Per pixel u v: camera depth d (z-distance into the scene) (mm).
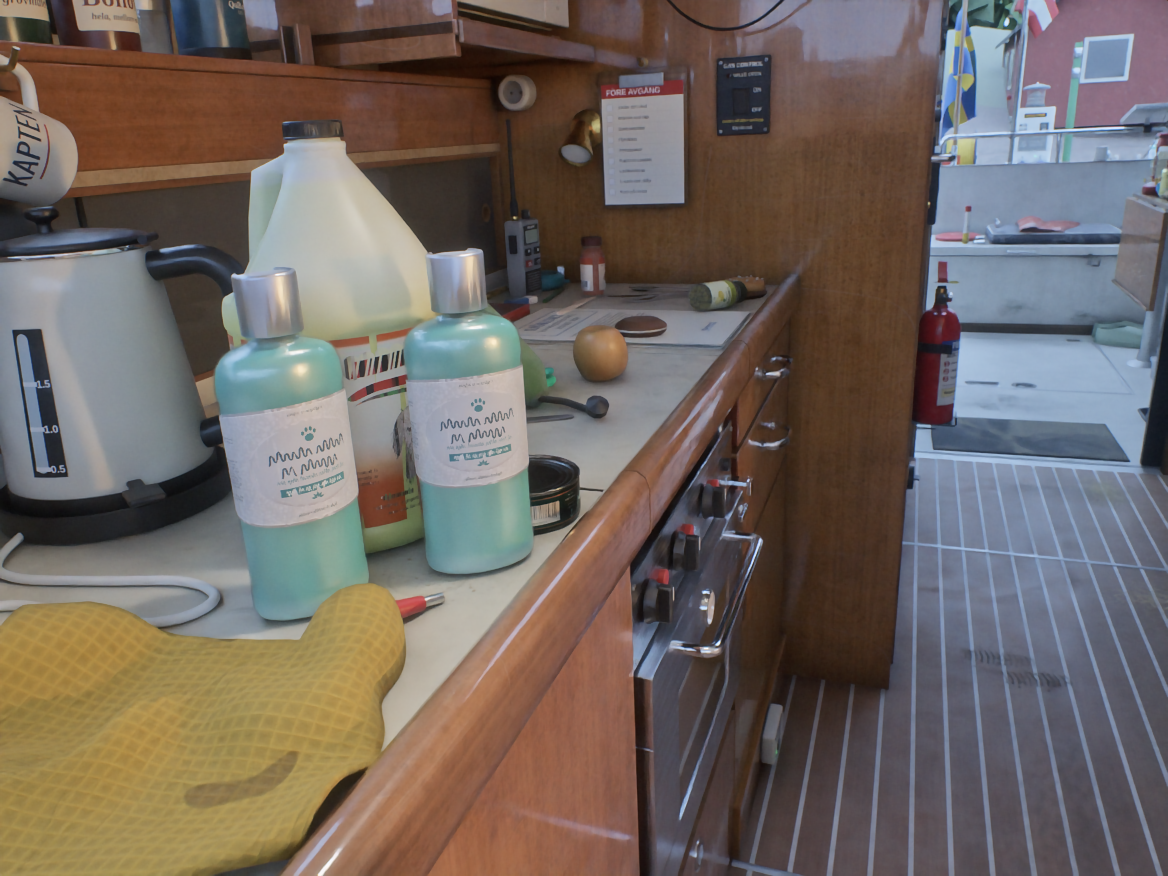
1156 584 2107
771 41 1478
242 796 392
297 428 513
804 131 1504
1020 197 4761
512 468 582
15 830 376
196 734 427
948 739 1622
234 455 512
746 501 1272
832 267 1557
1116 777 1510
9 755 405
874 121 1462
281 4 1204
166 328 708
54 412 658
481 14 1319
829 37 1447
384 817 365
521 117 1667
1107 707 1686
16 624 458
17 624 458
